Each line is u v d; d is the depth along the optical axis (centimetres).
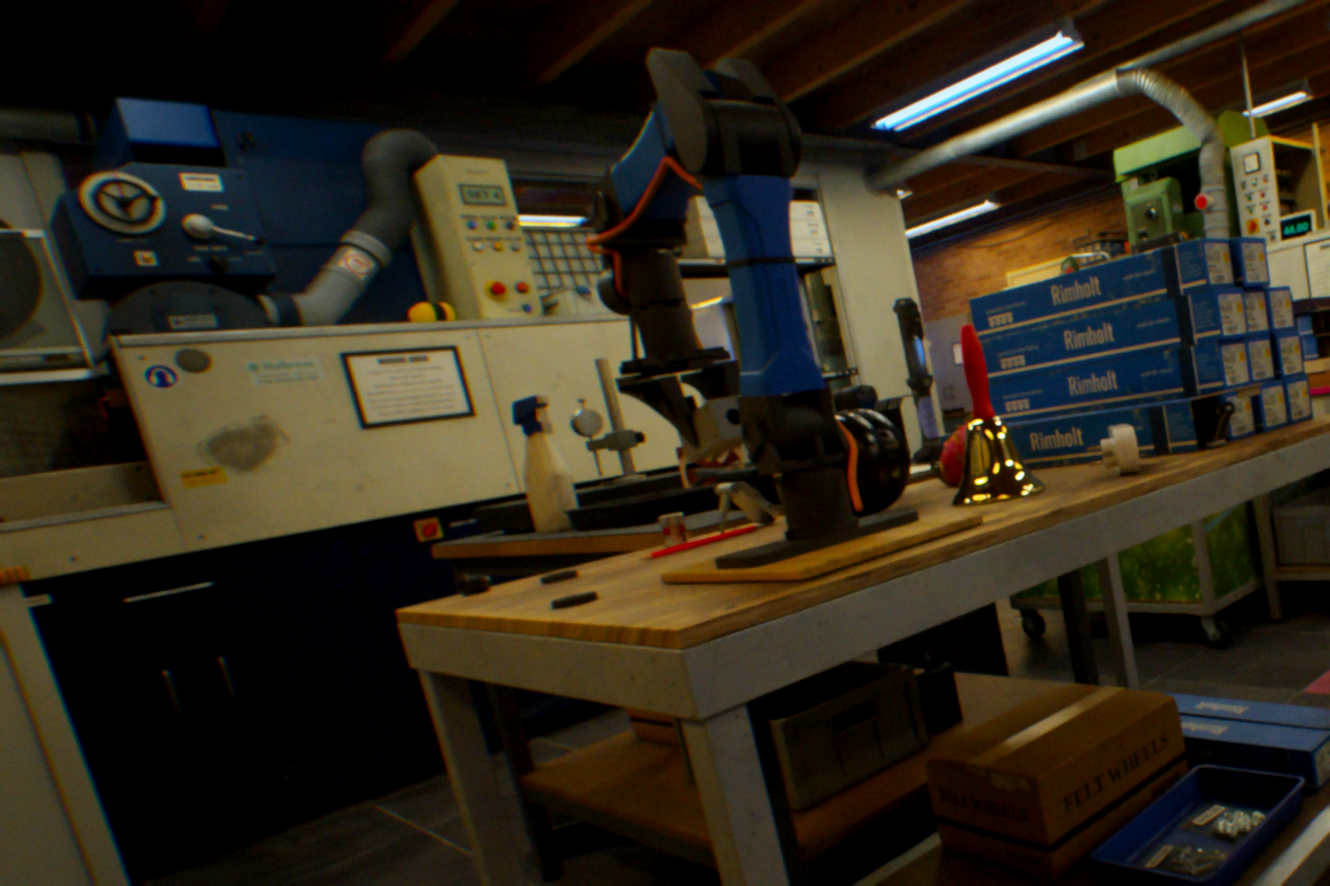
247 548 278.5
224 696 273.8
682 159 85.1
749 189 84.6
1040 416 164.9
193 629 269.1
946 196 878.9
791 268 88.4
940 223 909.3
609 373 203.9
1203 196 524.9
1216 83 692.4
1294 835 144.8
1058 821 142.6
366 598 300.2
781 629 72.5
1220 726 172.8
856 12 478.7
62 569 247.6
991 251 976.3
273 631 282.5
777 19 426.3
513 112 474.1
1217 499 121.6
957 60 523.9
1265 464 131.6
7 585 168.2
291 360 284.8
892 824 165.7
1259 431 149.7
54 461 279.7
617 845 232.4
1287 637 309.9
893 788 171.2
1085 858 147.4
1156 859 141.5
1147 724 159.5
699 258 509.2
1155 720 161.2
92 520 252.0
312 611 289.7
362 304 353.6
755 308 86.8
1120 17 524.3
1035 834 142.5
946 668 199.2
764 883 71.3
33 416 276.7
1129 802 155.3
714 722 68.6
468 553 193.8
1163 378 147.6
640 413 365.6
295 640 286.4
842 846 157.5
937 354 993.8
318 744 290.0
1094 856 138.3
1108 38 531.9
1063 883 142.0
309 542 289.6
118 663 257.4
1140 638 337.6
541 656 82.5
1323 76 704.8
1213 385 142.5
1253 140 531.5
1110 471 128.3
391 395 303.7
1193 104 521.3
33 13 347.5
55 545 246.8
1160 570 314.5
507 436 329.6
